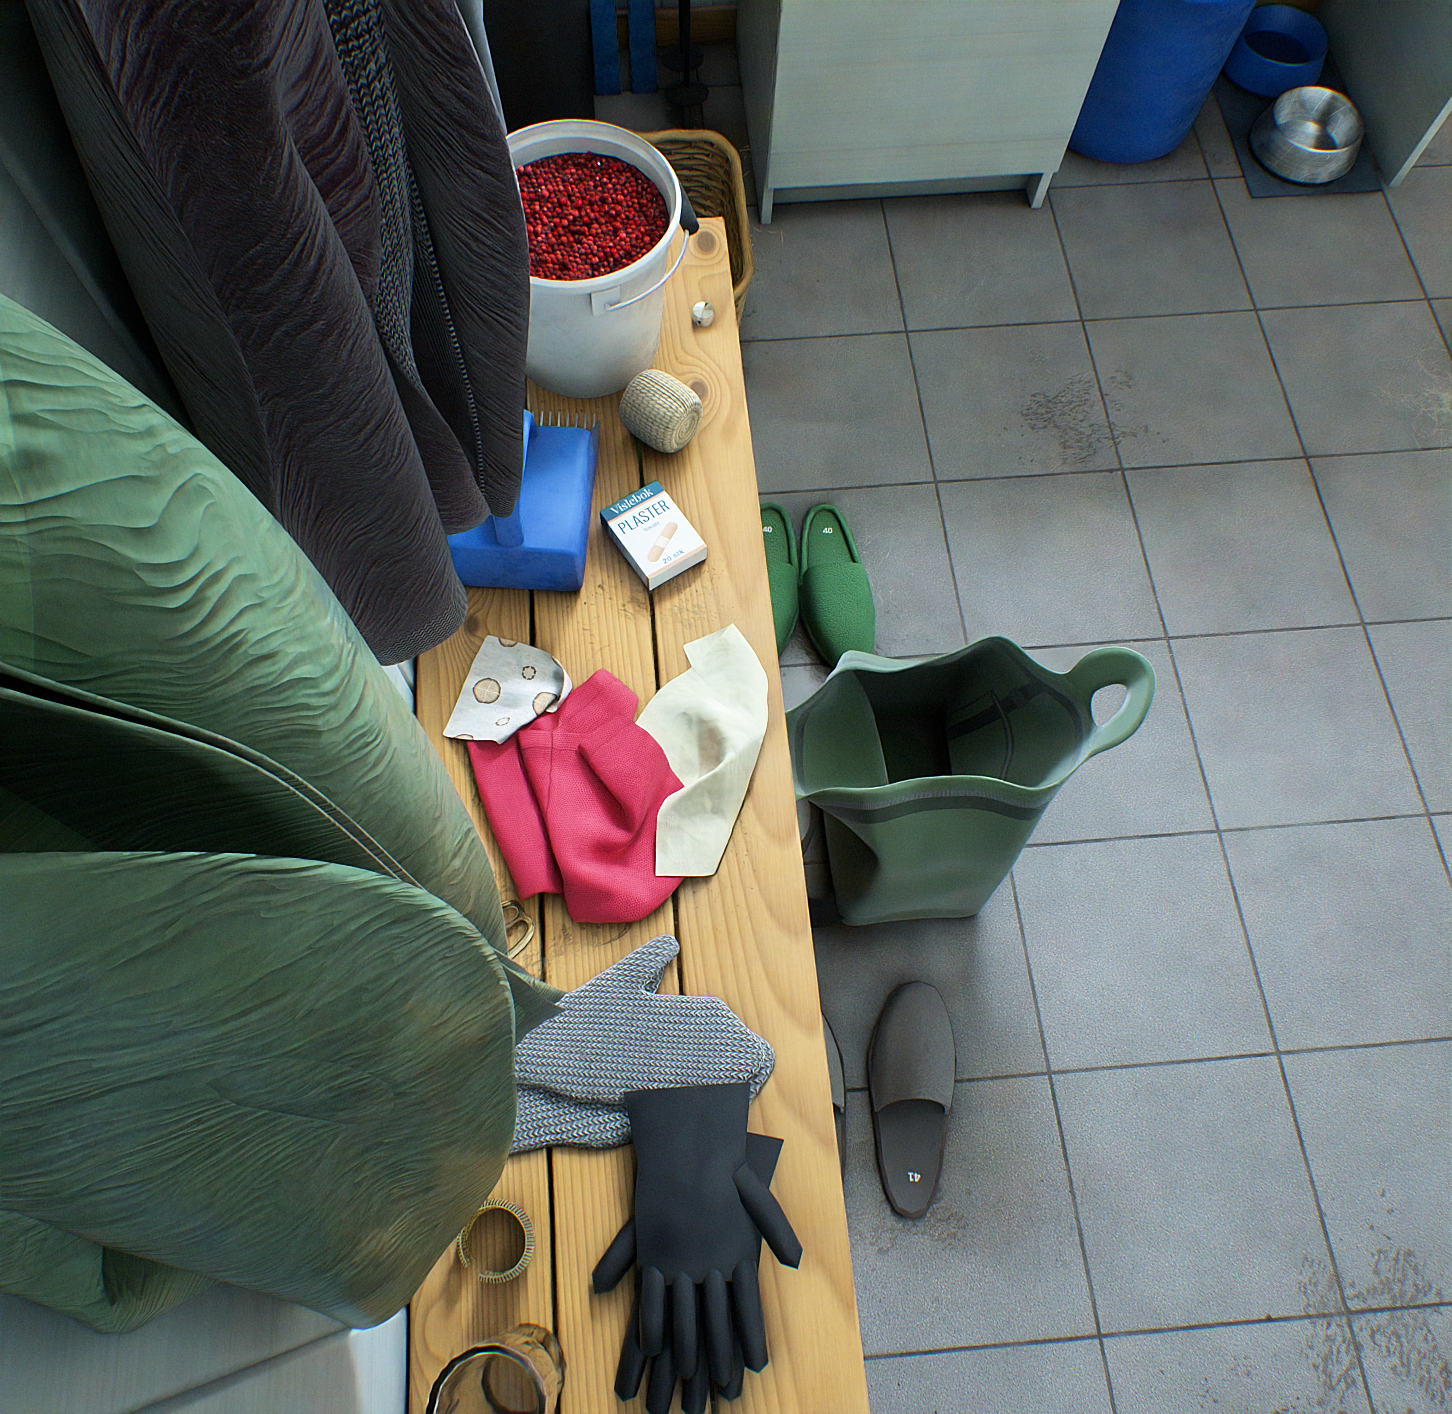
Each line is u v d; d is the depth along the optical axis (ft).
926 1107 4.725
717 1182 3.142
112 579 0.915
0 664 0.564
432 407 2.333
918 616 5.634
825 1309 3.153
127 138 1.375
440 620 2.868
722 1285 3.057
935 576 5.720
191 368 1.749
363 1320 2.105
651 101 6.967
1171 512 5.868
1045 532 5.820
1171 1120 4.745
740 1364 3.056
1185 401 6.134
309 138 1.728
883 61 5.621
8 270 1.495
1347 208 6.662
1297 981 4.964
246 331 1.930
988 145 6.134
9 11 1.546
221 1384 1.923
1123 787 5.300
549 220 3.890
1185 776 5.321
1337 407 6.123
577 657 3.906
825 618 5.398
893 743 5.370
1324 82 7.036
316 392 2.057
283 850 1.099
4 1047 0.747
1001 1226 4.589
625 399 4.090
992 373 6.199
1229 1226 4.592
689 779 3.728
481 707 3.823
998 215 6.630
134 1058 0.880
